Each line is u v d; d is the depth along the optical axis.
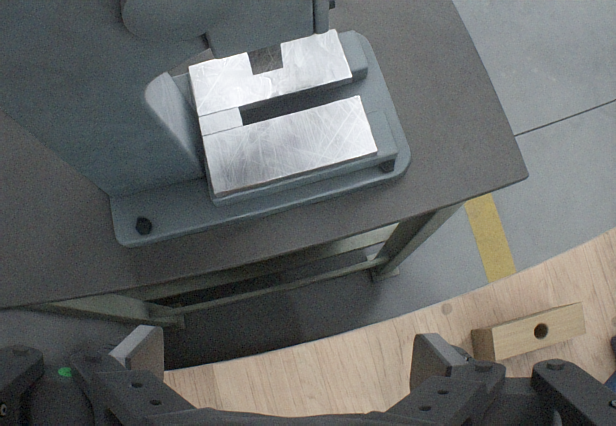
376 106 0.466
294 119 0.432
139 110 0.320
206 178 0.454
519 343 0.316
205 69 0.459
